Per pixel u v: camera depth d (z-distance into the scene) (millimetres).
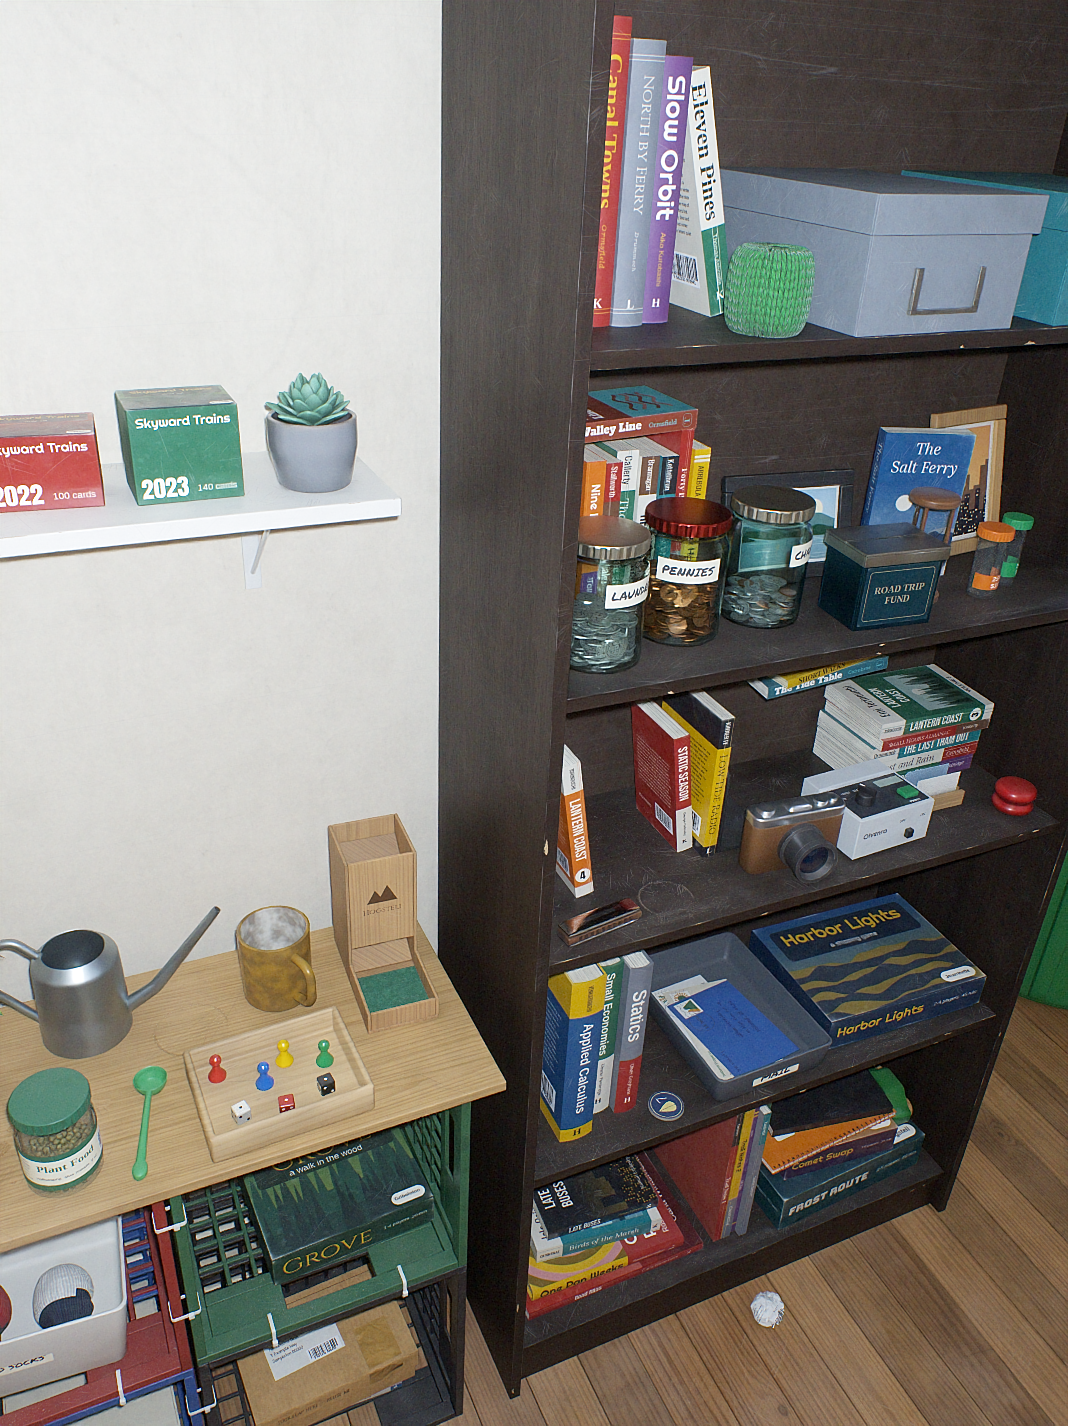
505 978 1308
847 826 1417
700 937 1770
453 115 1029
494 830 1256
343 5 1016
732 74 1148
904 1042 1639
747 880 1381
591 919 1271
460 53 993
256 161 1045
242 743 1323
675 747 1338
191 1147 1143
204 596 1220
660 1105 1512
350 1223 1391
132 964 1402
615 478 1163
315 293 1122
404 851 1342
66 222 1005
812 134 1216
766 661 1161
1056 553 1460
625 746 1515
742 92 1161
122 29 956
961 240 1019
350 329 1152
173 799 1319
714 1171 1694
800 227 1055
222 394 1028
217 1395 1591
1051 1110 2111
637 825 1472
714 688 1534
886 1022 1634
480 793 1278
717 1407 1609
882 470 1319
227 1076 1216
